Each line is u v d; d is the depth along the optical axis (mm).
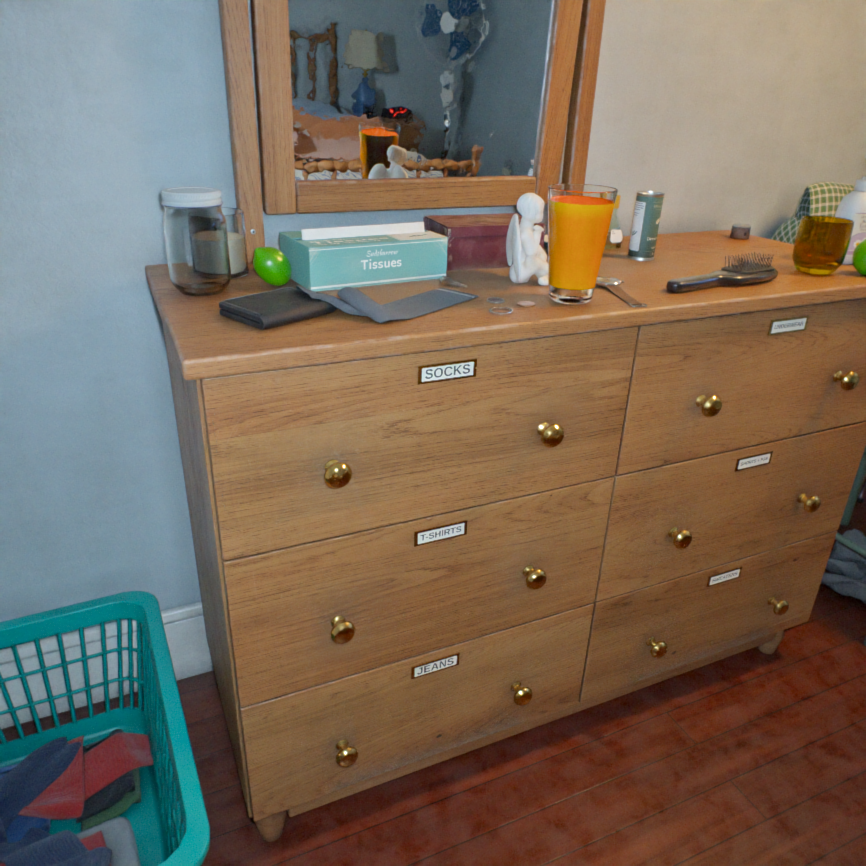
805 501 1291
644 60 1330
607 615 1209
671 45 1341
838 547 1830
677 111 1405
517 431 962
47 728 1331
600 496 1082
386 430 874
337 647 986
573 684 1249
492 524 1012
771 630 1455
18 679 1299
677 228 1523
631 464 1081
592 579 1154
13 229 1026
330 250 972
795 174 1599
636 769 1286
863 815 1217
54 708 1270
